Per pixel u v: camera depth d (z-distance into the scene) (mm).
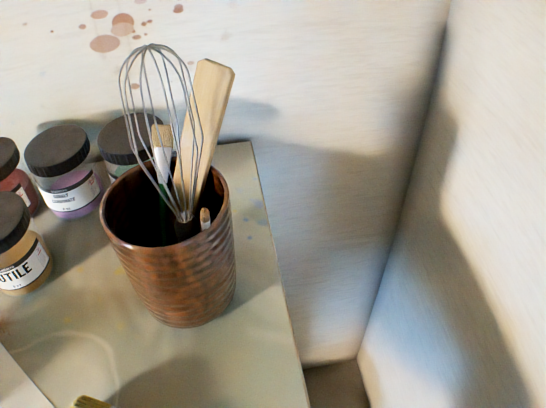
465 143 573
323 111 640
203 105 362
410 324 857
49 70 513
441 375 727
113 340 428
